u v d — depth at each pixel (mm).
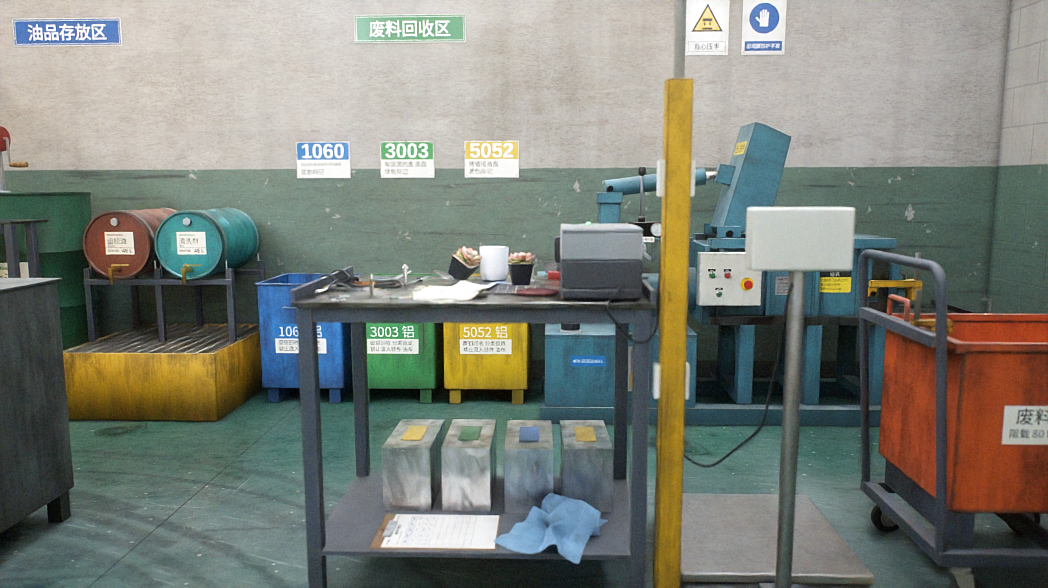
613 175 4446
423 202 4507
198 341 4075
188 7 4406
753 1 4286
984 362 2023
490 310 1998
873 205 4415
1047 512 2073
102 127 4516
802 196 4423
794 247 1908
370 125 4458
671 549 2037
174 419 3840
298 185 4520
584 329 3849
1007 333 2467
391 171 4485
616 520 2283
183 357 3795
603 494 2333
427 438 2420
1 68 4492
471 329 4050
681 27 1875
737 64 4338
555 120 4416
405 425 2553
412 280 2448
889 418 2453
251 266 4596
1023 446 2049
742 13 4300
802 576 2110
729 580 2119
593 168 4445
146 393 3827
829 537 2330
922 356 2237
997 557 2055
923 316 2466
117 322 4673
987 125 4333
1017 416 2038
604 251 1987
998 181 4352
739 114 4374
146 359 3803
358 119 4456
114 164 4543
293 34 4405
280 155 4500
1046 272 3930
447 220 4516
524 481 2330
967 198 4391
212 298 4631
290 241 4567
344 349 4128
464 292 2099
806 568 2142
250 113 4474
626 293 1999
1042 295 3961
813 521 2441
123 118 4505
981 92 4310
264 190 4532
